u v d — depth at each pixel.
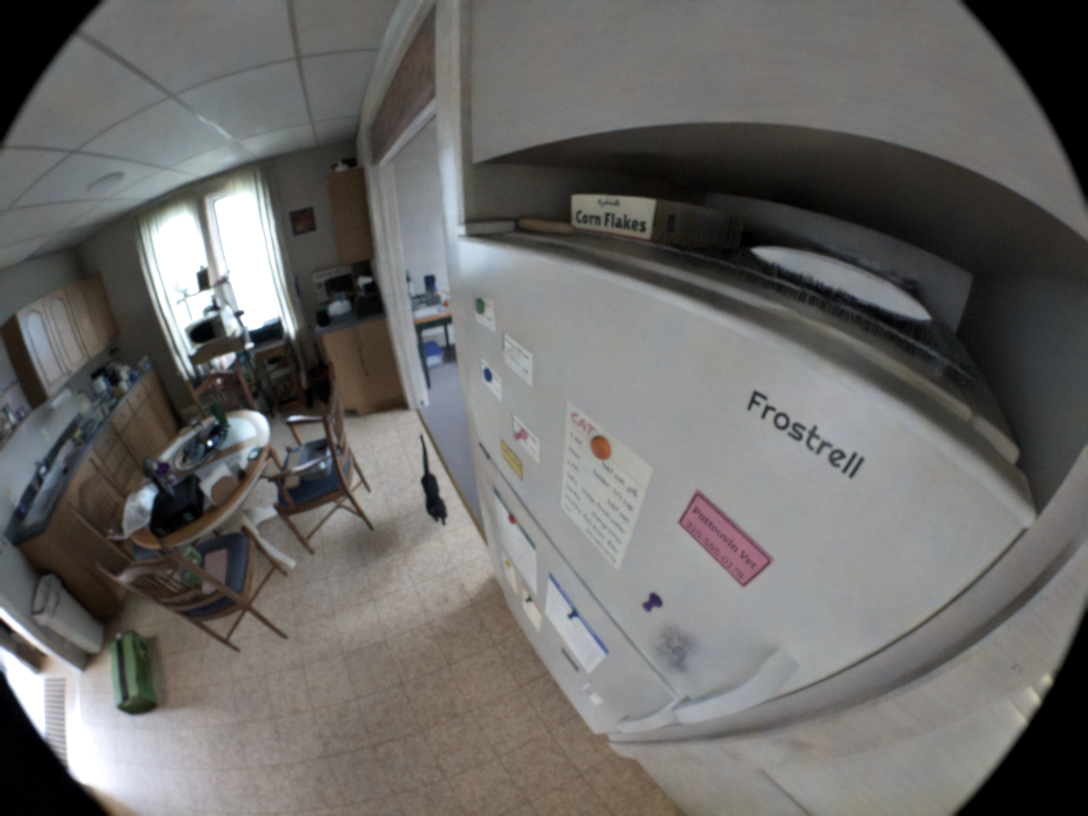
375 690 1.091
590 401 0.357
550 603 0.751
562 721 1.029
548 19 0.234
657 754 0.542
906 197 0.146
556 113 0.305
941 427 0.084
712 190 0.756
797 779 0.206
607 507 0.388
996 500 0.051
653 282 0.244
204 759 0.464
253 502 1.954
